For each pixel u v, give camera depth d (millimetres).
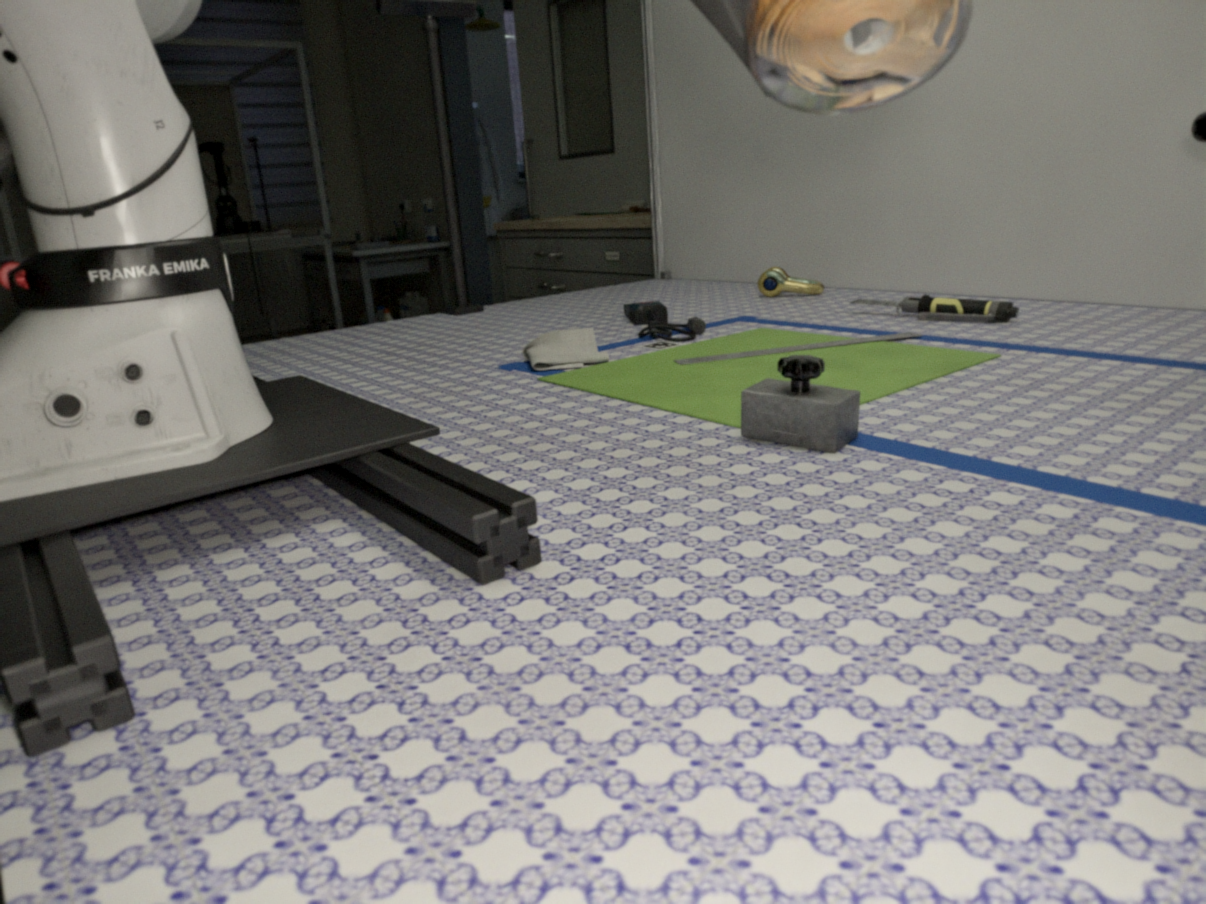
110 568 492
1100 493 497
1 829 278
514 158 6670
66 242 509
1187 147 1022
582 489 568
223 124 5015
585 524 508
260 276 5568
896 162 1342
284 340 1343
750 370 878
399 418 606
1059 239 1171
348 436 568
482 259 5032
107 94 487
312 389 728
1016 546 437
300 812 279
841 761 286
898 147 1333
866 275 1438
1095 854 238
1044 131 1152
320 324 5699
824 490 535
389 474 503
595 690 338
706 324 1198
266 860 259
